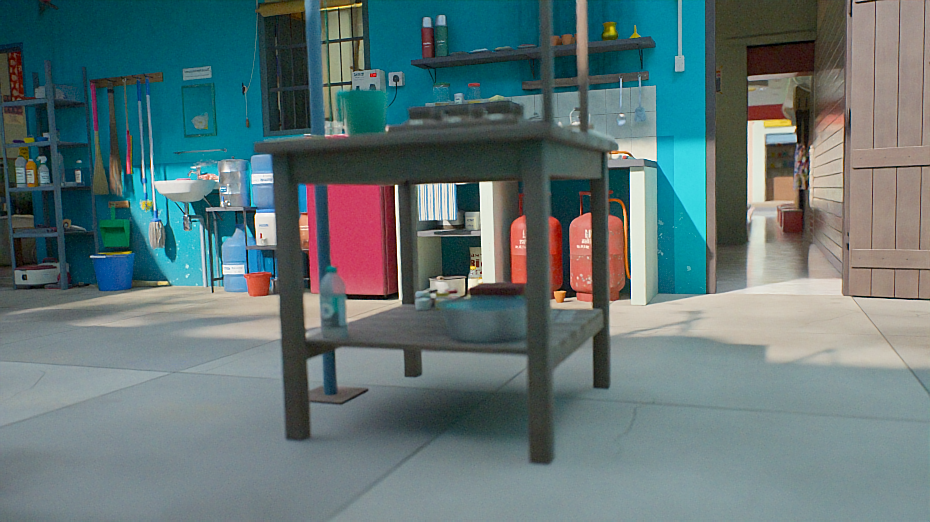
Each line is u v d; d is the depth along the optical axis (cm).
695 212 461.7
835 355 286.6
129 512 159.6
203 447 200.8
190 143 587.2
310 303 476.4
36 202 648.5
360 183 235.4
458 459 185.8
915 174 409.0
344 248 481.1
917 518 145.5
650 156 467.1
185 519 155.2
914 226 411.4
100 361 316.9
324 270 244.2
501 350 187.6
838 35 579.3
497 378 266.7
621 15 466.2
